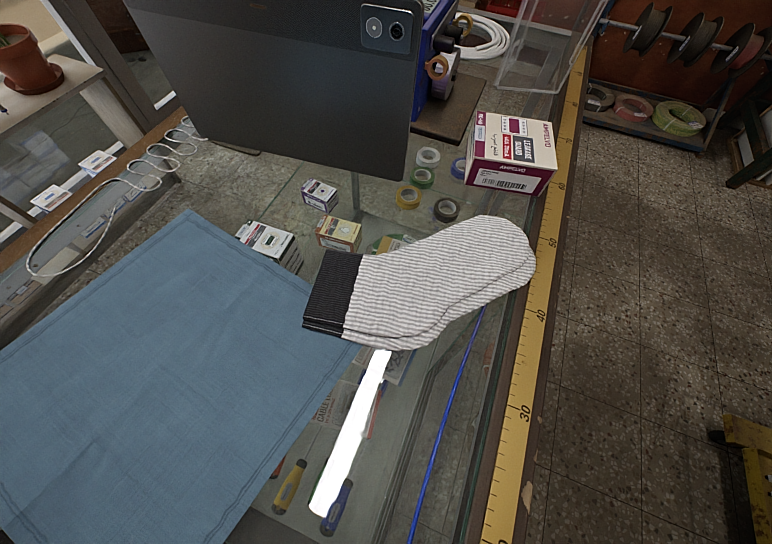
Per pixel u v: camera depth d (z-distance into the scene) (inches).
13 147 65.45
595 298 53.97
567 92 20.25
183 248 13.27
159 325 11.59
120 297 12.06
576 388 46.39
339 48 10.97
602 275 56.34
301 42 11.13
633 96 78.27
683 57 64.35
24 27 38.36
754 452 36.48
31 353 10.91
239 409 10.33
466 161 16.34
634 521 38.80
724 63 62.99
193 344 11.27
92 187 14.76
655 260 58.49
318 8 10.08
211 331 11.55
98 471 9.34
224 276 12.71
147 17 11.81
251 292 12.39
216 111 14.88
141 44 83.74
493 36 23.12
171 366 10.88
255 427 10.10
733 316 53.44
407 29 9.91
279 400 10.52
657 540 37.98
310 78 12.21
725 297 55.22
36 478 9.19
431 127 17.16
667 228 62.48
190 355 11.09
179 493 9.17
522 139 15.03
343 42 10.77
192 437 9.88
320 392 10.70
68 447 9.60
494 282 12.81
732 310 54.00
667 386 47.13
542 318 12.37
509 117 15.84
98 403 10.24
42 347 11.03
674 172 70.74
